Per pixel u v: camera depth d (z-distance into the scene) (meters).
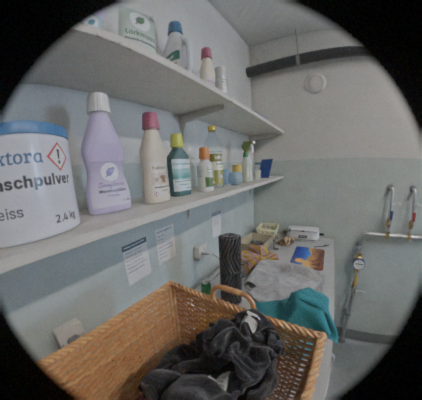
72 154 0.490
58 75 0.379
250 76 1.446
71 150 0.487
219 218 1.206
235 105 0.748
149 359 0.487
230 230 1.357
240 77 1.348
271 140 1.549
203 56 0.750
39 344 0.422
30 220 0.258
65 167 0.314
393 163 1.149
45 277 0.448
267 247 1.348
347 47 1.040
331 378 1.189
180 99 0.647
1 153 0.221
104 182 0.430
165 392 0.291
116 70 0.409
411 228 1.105
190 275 0.985
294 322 0.638
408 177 1.112
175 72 0.452
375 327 1.381
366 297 1.394
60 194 0.300
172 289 0.551
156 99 0.627
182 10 0.782
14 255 0.217
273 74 1.424
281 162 1.546
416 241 1.143
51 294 0.460
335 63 1.189
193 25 0.860
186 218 0.927
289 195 1.567
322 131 1.345
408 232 1.128
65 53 0.303
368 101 1.146
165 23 0.710
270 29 1.223
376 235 1.237
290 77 1.368
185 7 0.795
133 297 0.691
